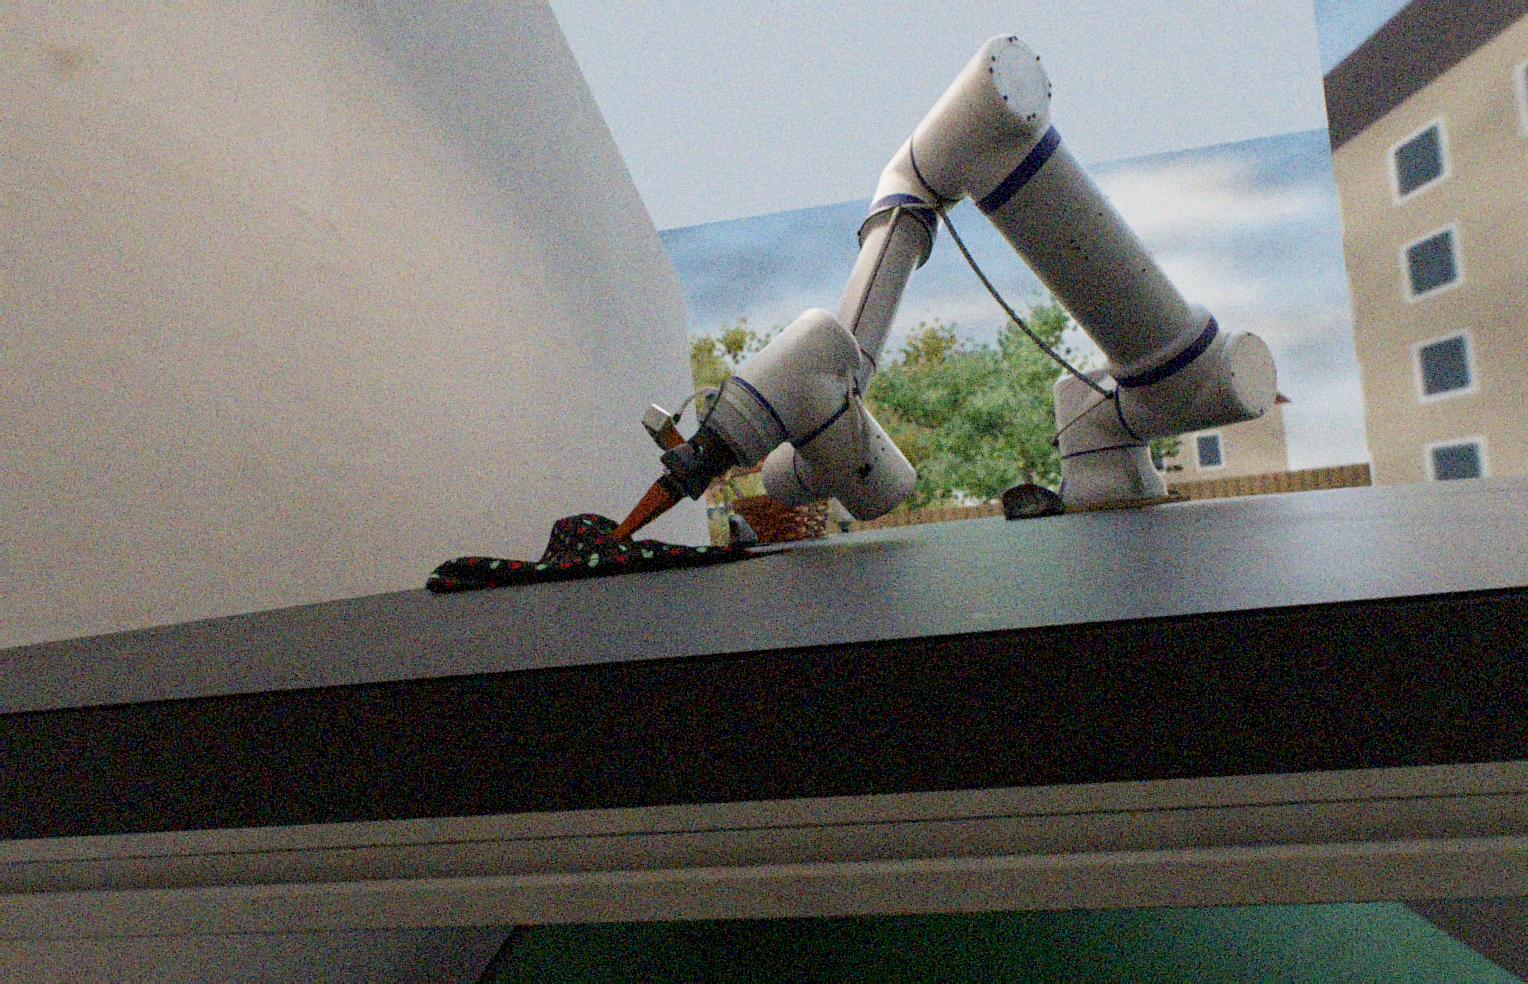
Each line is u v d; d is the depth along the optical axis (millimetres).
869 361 759
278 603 661
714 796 90
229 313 640
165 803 102
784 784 89
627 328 2338
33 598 452
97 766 104
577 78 2033
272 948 610
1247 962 582
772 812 99
